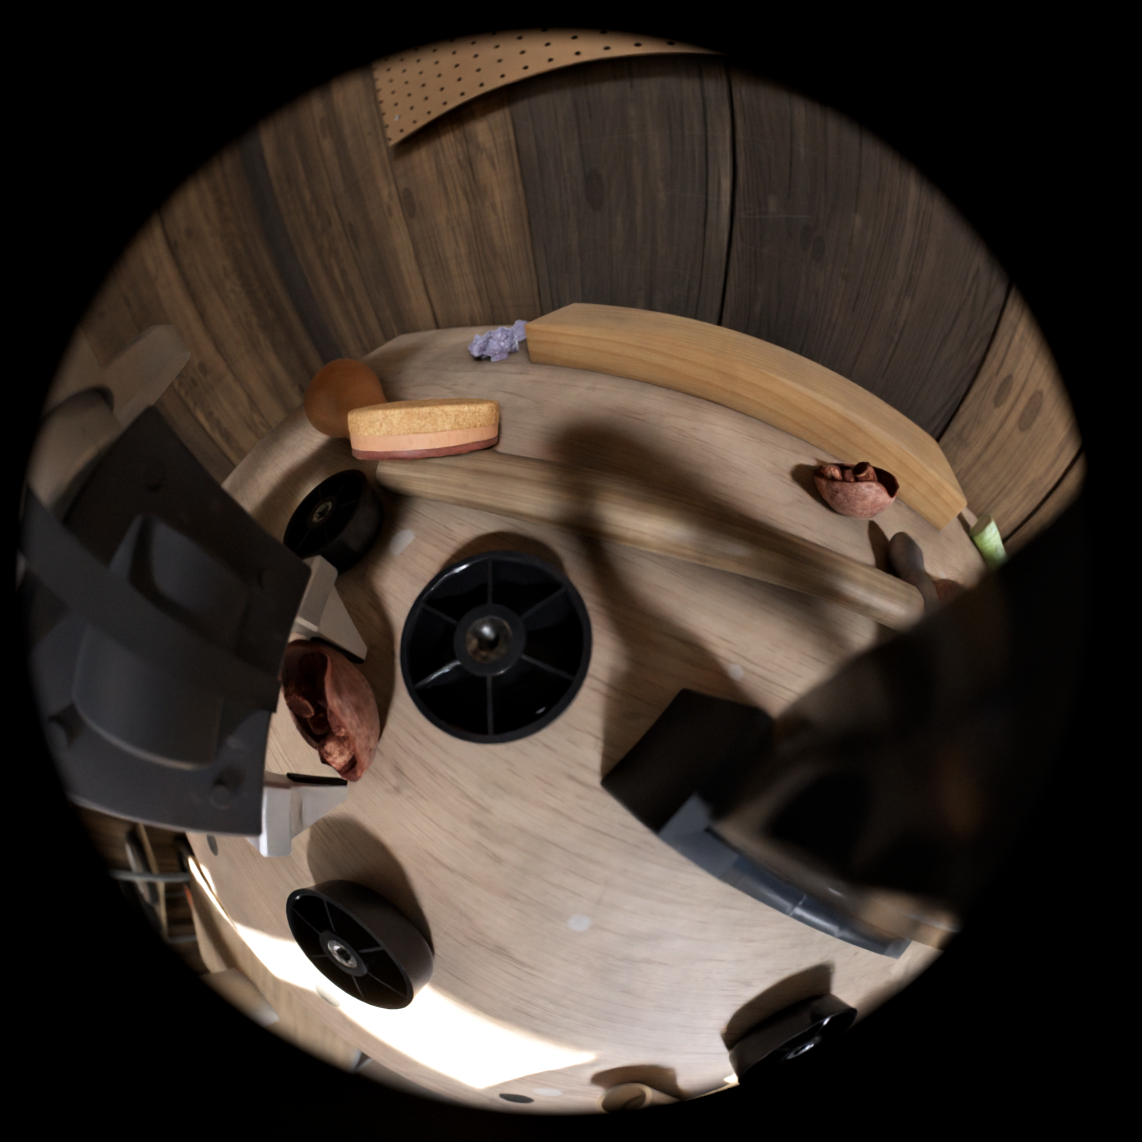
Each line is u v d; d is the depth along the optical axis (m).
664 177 0.093
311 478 0.187
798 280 0.118
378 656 0.110
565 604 0.099
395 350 0.335
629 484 0.110
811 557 0.089
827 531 0.118
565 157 0.097
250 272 0.272
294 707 0.076
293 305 0.404
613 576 0.118
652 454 0.152
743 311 0.174
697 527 0.099
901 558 0.089
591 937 0.051
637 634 0.106
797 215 0.067
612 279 0.210
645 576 0.117
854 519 0.120
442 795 0.083
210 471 0.517
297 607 0.063
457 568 0.097
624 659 0.102
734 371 0.148
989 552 0.073
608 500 0.107
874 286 0.072
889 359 0.109
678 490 0.138
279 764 0.085
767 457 0.146
